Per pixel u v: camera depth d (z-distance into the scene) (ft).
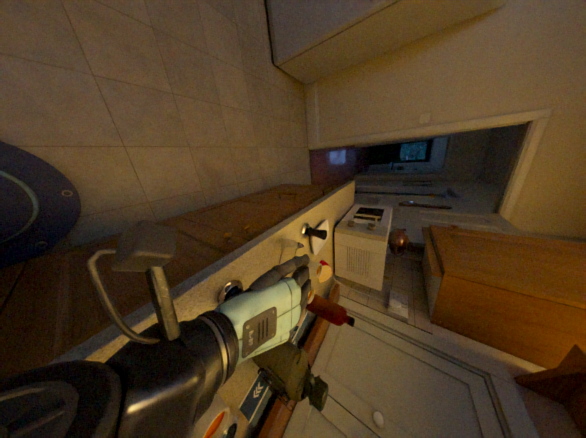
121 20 2.387
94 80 2.240
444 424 1.573
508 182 4.428
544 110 3.709
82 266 1.521
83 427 0.208
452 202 7.338
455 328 2.264
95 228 2.386
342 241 2.874
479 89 4.173
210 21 3.402
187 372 0.304
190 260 1.432
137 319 0.763
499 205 4.693
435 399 1.733
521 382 1.734
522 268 2.027
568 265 2.005
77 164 2.195
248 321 0.480
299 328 1.851
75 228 2.236
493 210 4.881
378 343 2.285
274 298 0.569
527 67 3.688
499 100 4.054
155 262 0.314
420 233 4.155
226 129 3.958
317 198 3.139
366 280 2.860
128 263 0.285
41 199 1.923
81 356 0.627
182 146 3.211
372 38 4.180
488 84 4.068
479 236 2.806
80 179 2.228
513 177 4.313
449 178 11.515
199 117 3.417
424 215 5.183
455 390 1.783
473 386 1.783
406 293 2.958
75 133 2.156
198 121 3.409
